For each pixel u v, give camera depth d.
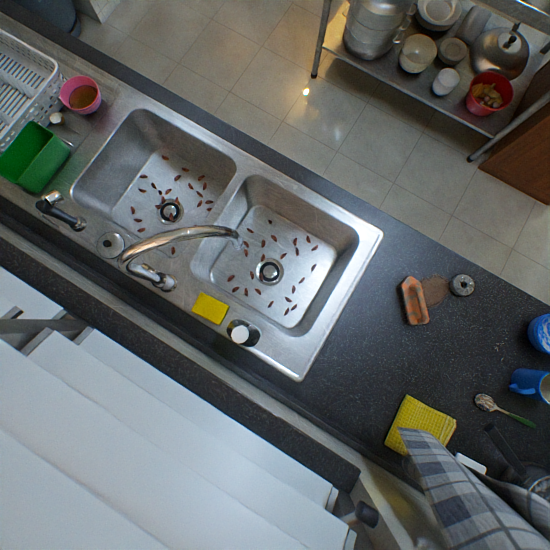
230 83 1.939
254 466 0.418
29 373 0.333
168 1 2.036
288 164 0.927
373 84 1.944
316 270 1.078
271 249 1.089
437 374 0.830
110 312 0.603
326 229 1.002
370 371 0.831
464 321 0.854
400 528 0.445
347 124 1.898
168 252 1.085
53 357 0.429
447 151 1.873
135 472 0.310
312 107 1.916
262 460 0.506
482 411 0.816
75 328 0.538
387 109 1.916
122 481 0.304
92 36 1.989
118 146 0.984
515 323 0.854
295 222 1.092
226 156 0.938
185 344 0.750
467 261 0.882
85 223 0.885
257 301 1.059
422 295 0.797
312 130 1.890
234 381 0.688
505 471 0.785
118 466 0.310
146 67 1.954
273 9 2.031
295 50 1.981
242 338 0.609
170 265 0.872
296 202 0.950
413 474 0.604
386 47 1.632
